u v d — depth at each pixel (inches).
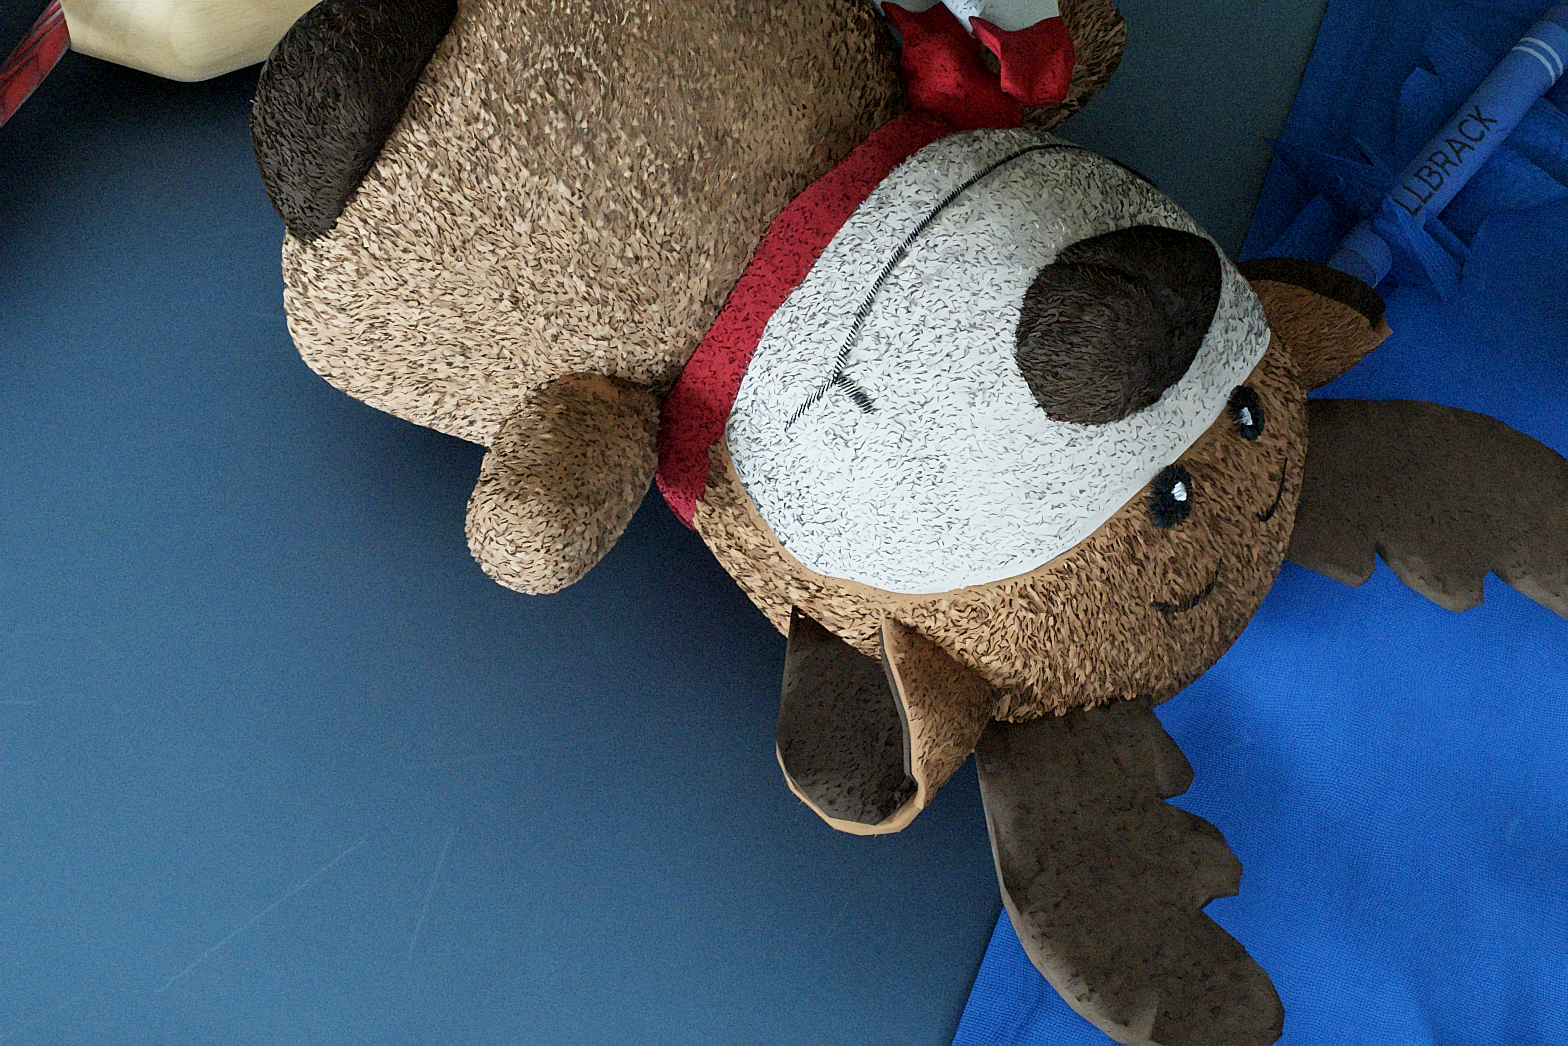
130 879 23.73
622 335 23.02
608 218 22.81
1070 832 22.68
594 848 23.96
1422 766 24.42
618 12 23.02
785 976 23.66
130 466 24.91
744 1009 23.56
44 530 24.69
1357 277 25.54
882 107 23.72
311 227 23.04
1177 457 22.53
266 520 24.80
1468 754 24.47
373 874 23.82
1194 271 22.23
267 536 24.75
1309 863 24.10
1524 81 26.23
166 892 23.70
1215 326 22.82
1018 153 22.89
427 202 22.80
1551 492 24.39
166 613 24.49
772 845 24.02
